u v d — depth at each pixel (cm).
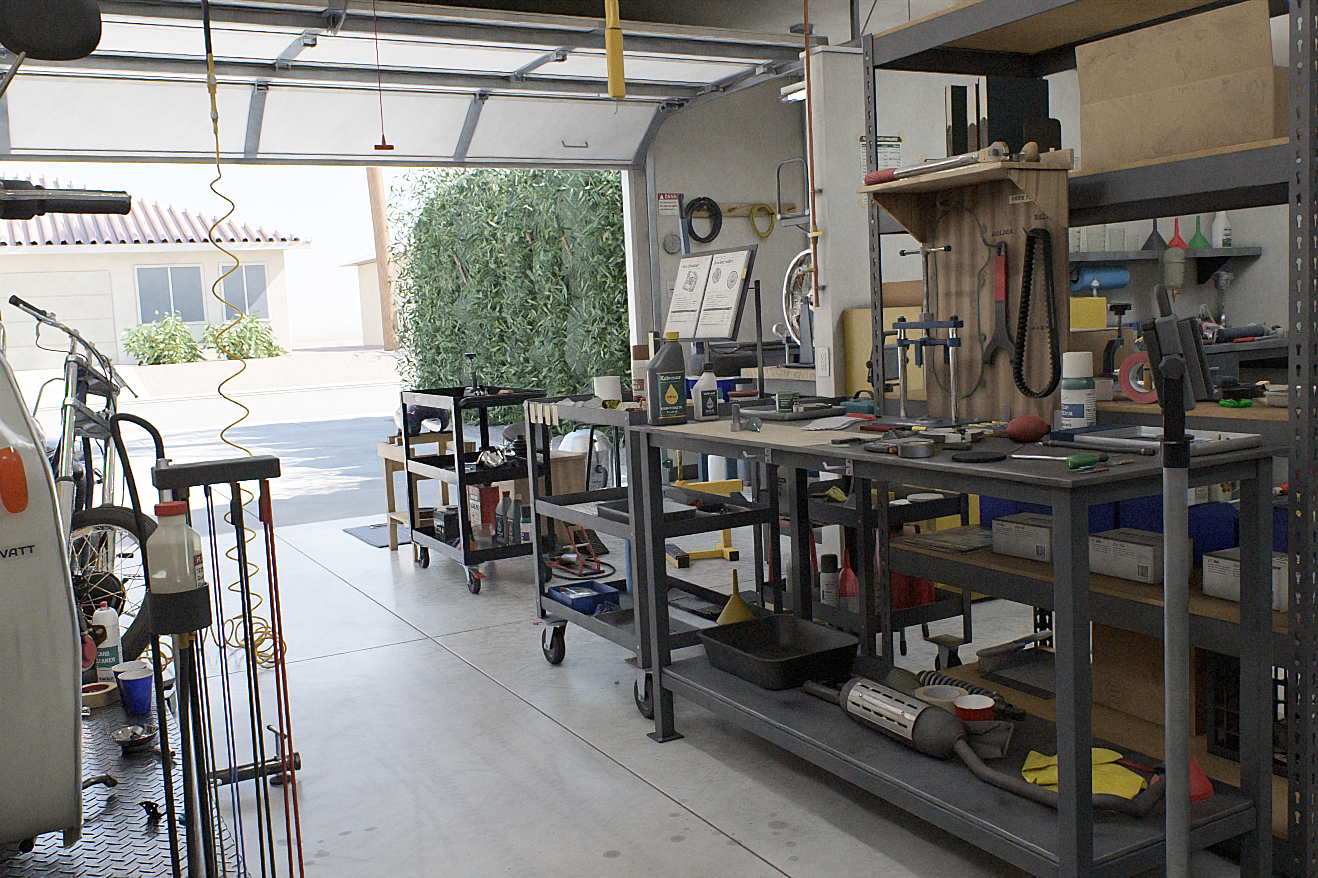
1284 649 224.8
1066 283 251.2
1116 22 305.0
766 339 847.9
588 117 732.5
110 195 162.5
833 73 459.6
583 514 360.4
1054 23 302.6
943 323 269.3
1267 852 221.9
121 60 555.3
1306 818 223.8
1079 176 256.7
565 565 558.8
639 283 796.9
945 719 245.6
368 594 519.0
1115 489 196.8
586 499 404.6
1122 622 257.3
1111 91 252.1
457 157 723.0
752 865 248.3
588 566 548.2
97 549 421.9
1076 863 197.5
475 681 385.3
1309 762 223.1
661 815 275.3
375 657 419.3
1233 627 233.8
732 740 320.9
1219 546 270.3
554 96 705.1
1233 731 264.1
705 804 280.1
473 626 455.2
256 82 621.4
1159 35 239.9
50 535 156.3
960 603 352.8
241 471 153.1
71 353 441.3
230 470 152.5
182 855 223.0
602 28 543.7
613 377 396.0
